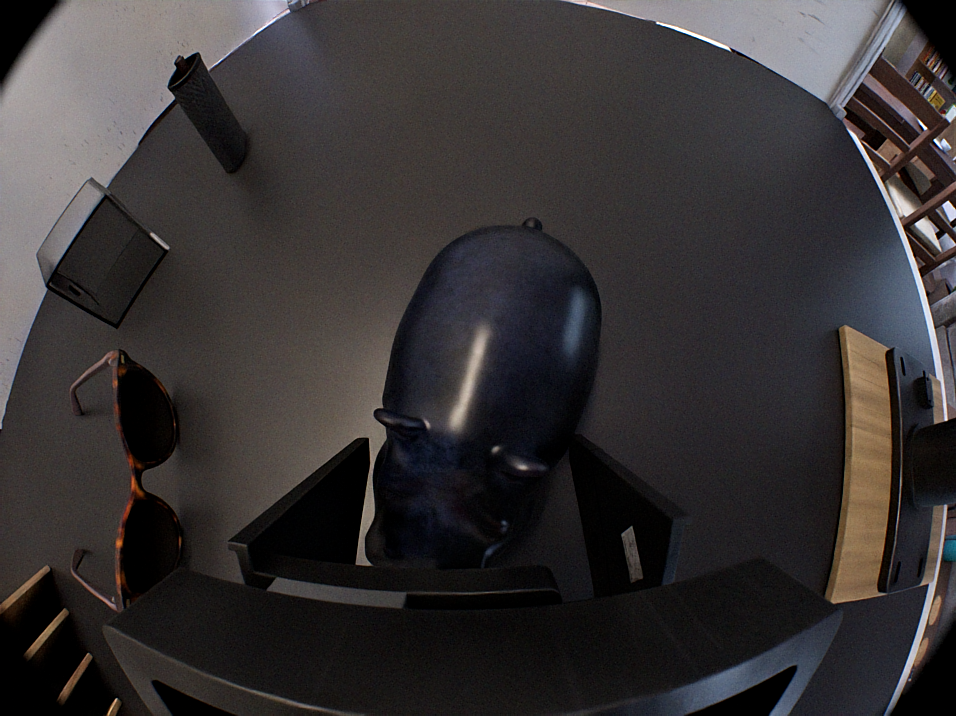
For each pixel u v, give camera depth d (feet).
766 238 0.681
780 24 0.848
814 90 1.031
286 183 0.746
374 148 0.773
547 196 0.706
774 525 0.470
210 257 0.680
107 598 0.300
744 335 0.596
